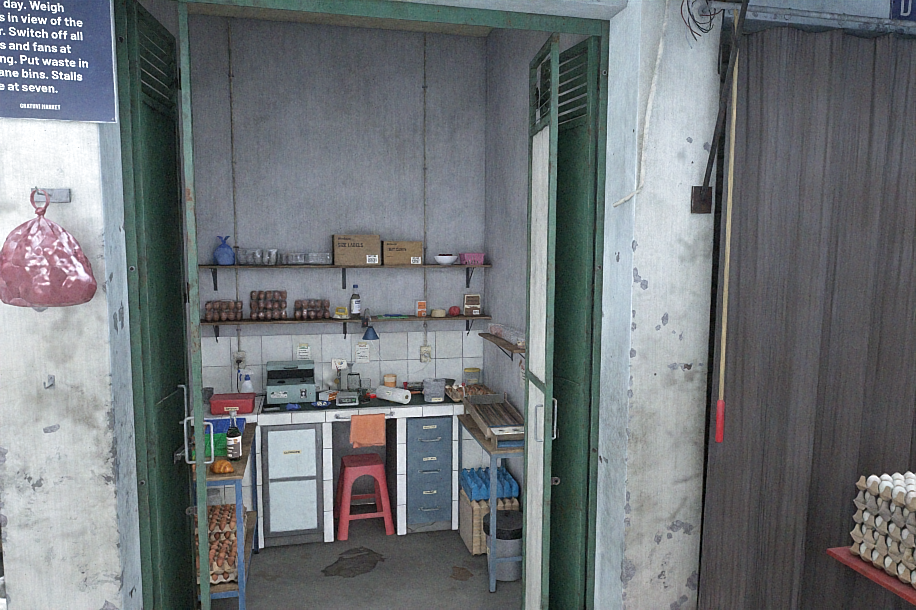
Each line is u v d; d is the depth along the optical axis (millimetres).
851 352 2551
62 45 1908
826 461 2622
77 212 1967
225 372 4394
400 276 4603
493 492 3450
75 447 2032
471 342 4764
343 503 4142
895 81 2493
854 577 2742
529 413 3065
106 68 1940
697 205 2420
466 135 4608
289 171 4363
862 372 2554
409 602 3408
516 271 4021
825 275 2447
